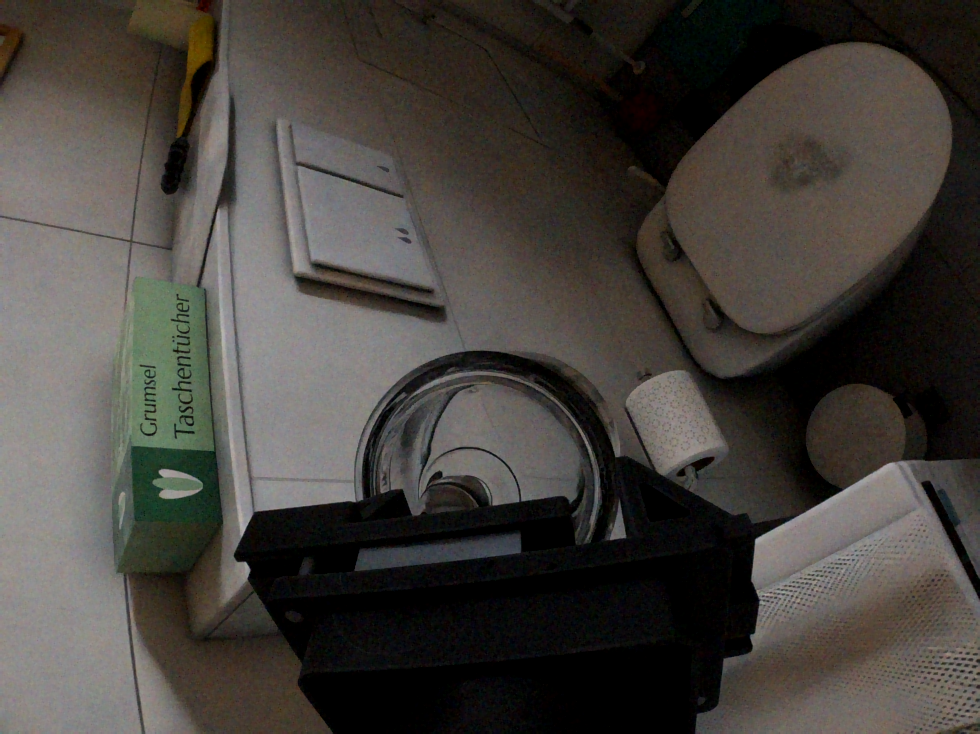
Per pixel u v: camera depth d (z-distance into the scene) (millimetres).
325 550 145
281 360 463
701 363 940
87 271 579
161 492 372
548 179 1049
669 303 1000
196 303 479
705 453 579
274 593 131
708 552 119
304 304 514
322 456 436
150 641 425
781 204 806
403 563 136
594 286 896
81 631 394
